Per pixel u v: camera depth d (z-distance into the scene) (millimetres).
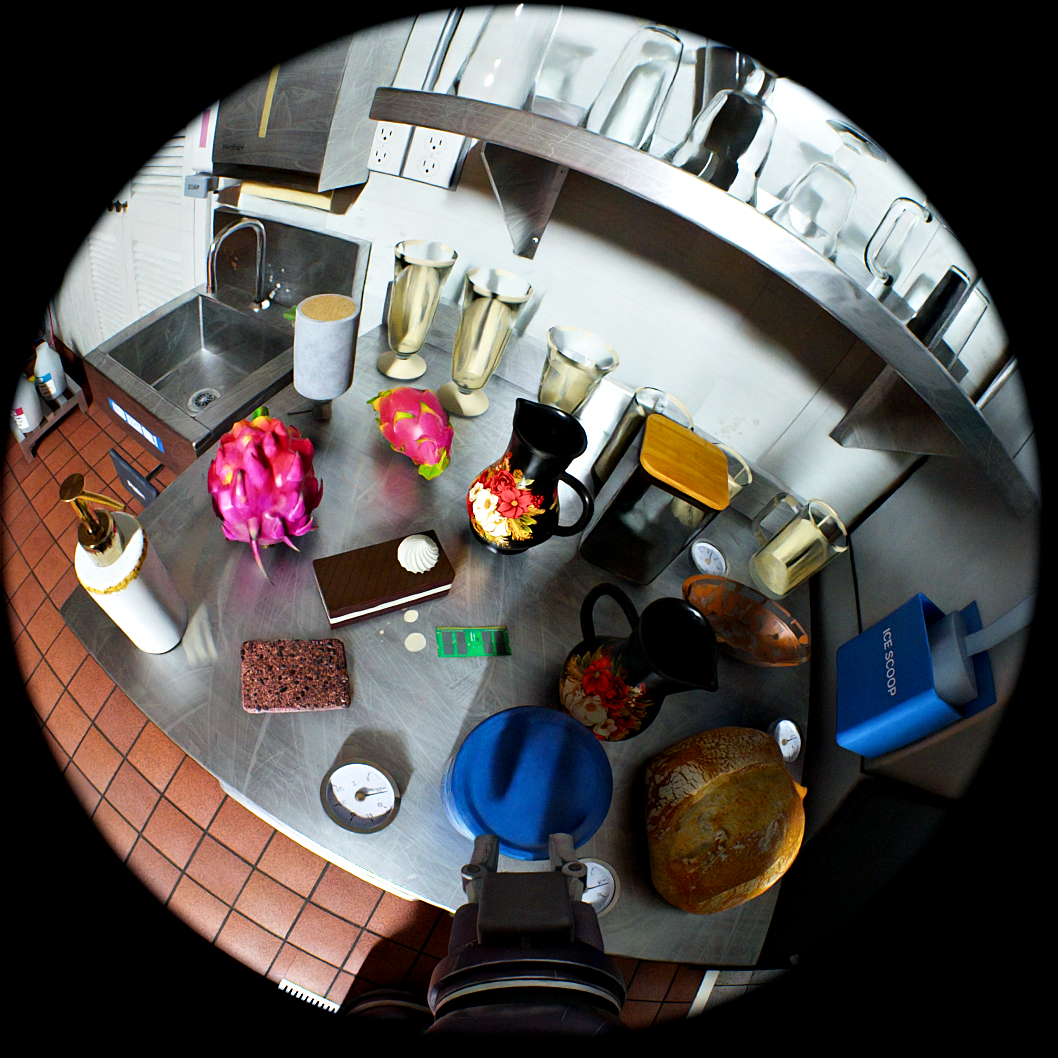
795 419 568
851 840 340
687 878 277
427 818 315
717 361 567
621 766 391
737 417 610
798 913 347
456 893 280
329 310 416
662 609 332
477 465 564
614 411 657
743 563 615
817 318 462
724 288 494
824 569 649
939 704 255
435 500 512
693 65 293
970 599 315
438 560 418
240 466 343
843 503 616
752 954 273
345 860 271
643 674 309
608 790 281
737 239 248
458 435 585
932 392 242
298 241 615
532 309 621
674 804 326
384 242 613
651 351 598
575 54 328
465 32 328
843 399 514
